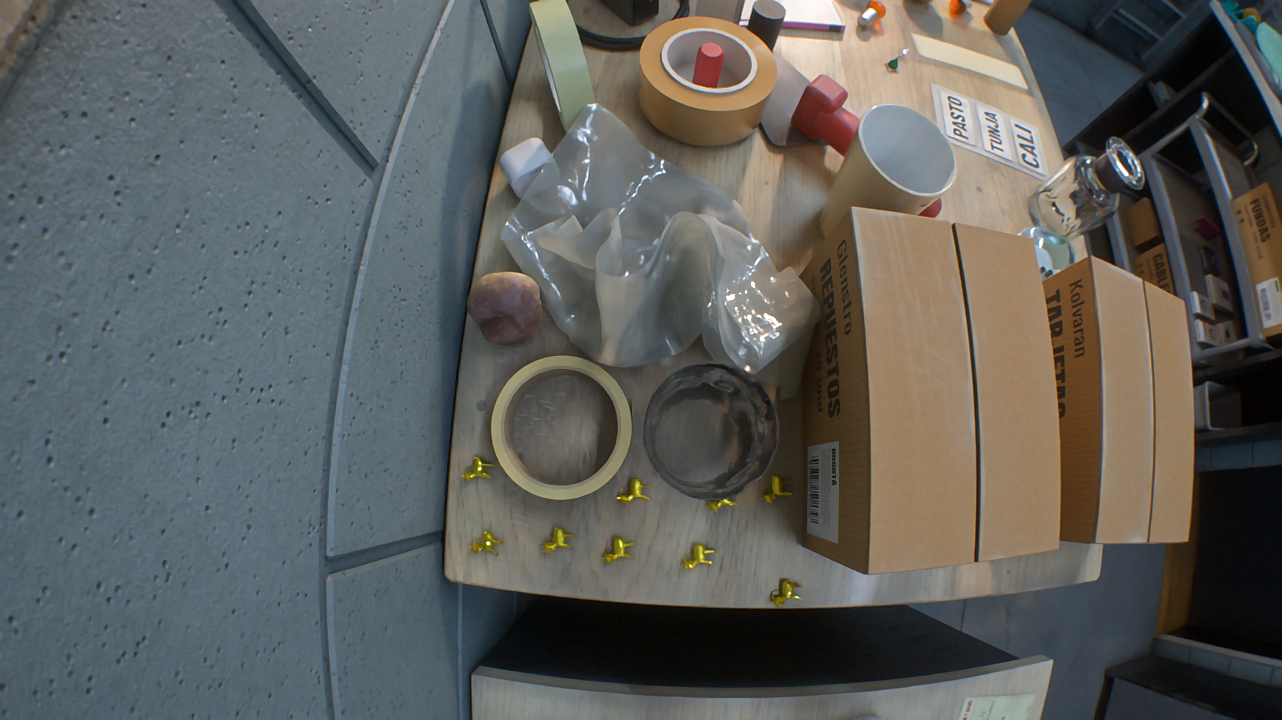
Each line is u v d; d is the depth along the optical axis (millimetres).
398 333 281
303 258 182
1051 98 1385
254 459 160
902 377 251
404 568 299
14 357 53
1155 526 237
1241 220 628
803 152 398
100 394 85
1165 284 992
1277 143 529
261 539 162
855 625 633
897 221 263
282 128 148
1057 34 1453
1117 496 240
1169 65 726
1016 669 403
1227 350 707
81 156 63
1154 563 1147
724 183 393
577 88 317
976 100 411
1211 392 862
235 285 142
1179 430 245
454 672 380
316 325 198
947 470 244
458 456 366
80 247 71
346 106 187
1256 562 811
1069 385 287
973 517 241
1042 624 1137
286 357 178
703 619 671
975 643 504
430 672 330
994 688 401
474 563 355
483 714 404
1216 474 1093
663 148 398
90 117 61
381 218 242
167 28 75
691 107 340
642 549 357
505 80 397
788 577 354
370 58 194
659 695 409
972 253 261
